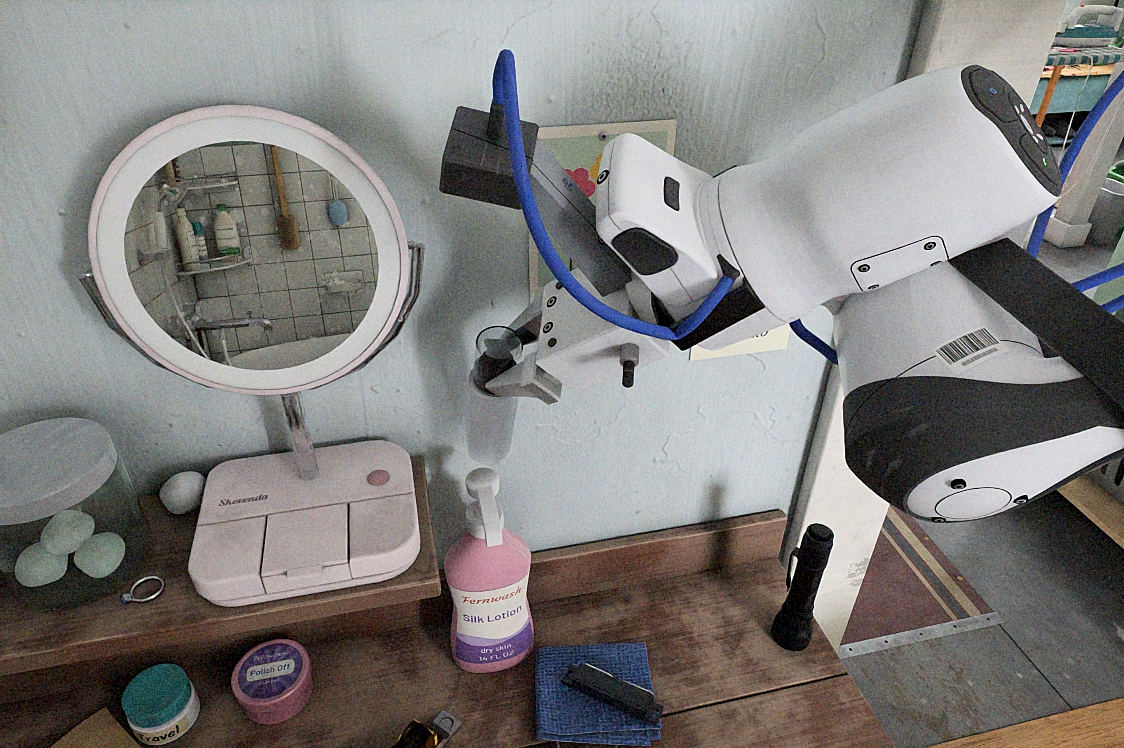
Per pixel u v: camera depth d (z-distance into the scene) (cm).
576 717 63.1
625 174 36.6
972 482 34.0
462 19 45.0
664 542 73.6
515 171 31.9
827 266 35.3
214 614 48.9
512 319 57.3
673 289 38.2
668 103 50.8
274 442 58.4
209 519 52.1
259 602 49.5
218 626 48.9
